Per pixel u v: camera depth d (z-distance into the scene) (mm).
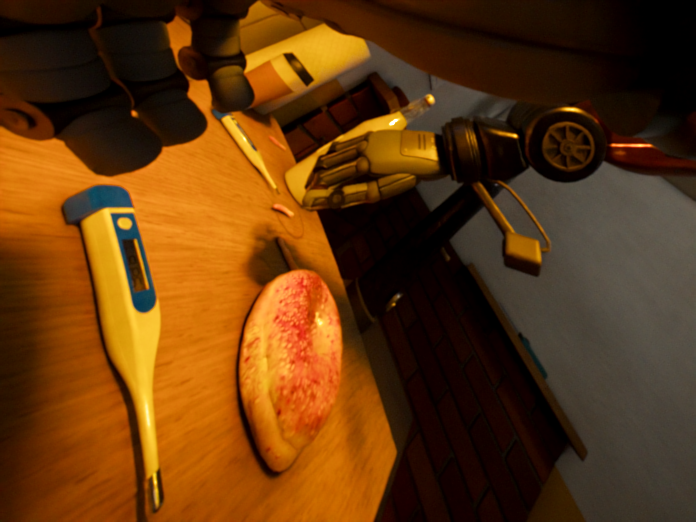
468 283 1489
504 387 1310
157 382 158
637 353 1384
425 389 1316
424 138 261
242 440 183
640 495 1212
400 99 899
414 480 1214
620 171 1812
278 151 491
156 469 137
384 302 1005
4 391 120
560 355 1377
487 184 1164
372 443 310
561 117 232
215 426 173
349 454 268
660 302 1474
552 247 1589
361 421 308
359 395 326
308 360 203
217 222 250
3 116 70
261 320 213
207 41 96
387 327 1422
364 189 233
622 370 1357
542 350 1385
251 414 185
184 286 193
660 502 1206
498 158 241
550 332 1415
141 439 139
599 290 1493
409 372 1344
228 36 99
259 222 306
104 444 134
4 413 118
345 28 88
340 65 562
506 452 1237
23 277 138
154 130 89
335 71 564
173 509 144
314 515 209
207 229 236
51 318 138
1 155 158
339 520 228
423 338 1393
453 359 1354
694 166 242
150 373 147
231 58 104
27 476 116
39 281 141
